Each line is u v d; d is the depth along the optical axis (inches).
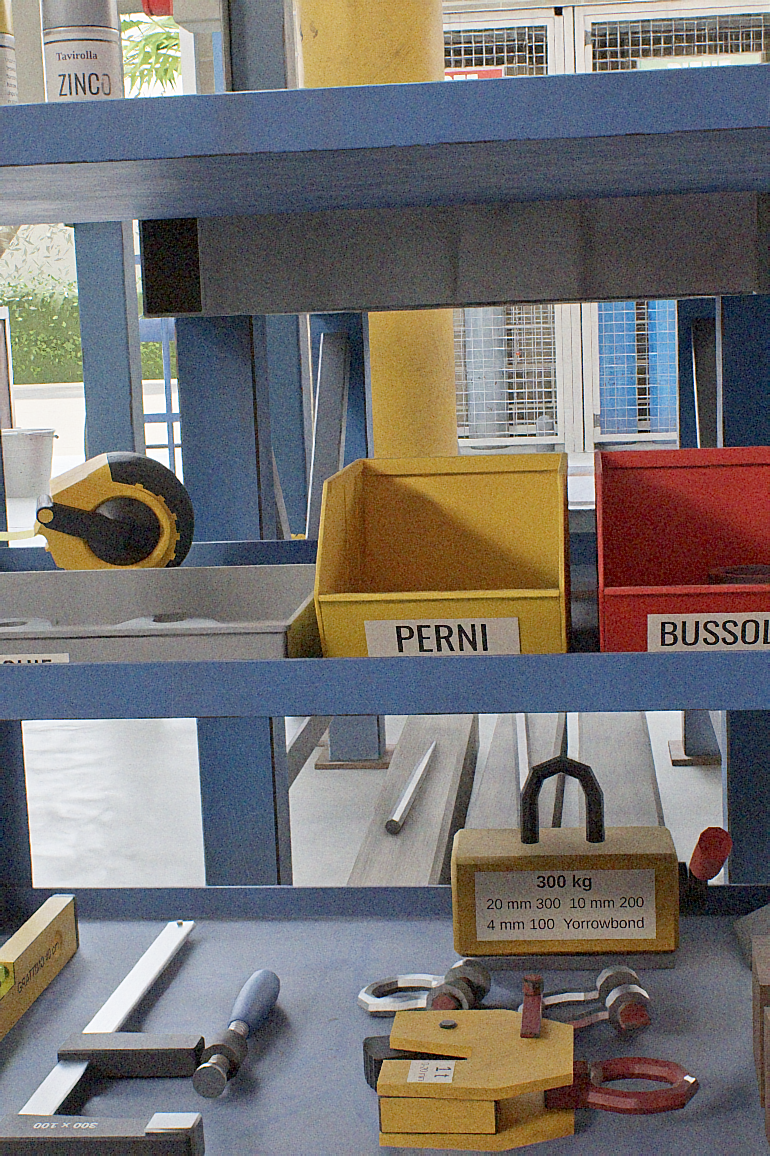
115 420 128.30
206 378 70.57
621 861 58.77
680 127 38.75
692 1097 47.99
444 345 131.62
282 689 41.55
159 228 67.86
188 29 112.26
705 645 42.37
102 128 40.09
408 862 75.82
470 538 50.86
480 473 50.56
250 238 64.86
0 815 66.69
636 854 58.88
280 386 112.77
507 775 89.35
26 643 43.12
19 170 41.48
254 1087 51.31
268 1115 49.46
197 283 74.24
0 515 64.99
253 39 109.79
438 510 50.84
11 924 66.22
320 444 99.62
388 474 50.66
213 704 41.78
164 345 276.86
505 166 45.90
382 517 51.05
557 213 63.56
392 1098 47.16
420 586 51.22
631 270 63.58
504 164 45.26
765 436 68.57
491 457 50.26
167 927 63.54
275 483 78.87
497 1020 51.03
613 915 59.03
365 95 39.36
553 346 333.06
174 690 41.83
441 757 93.59
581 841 60.48
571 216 63.53
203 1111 49.88
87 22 58.57
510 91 39.02
